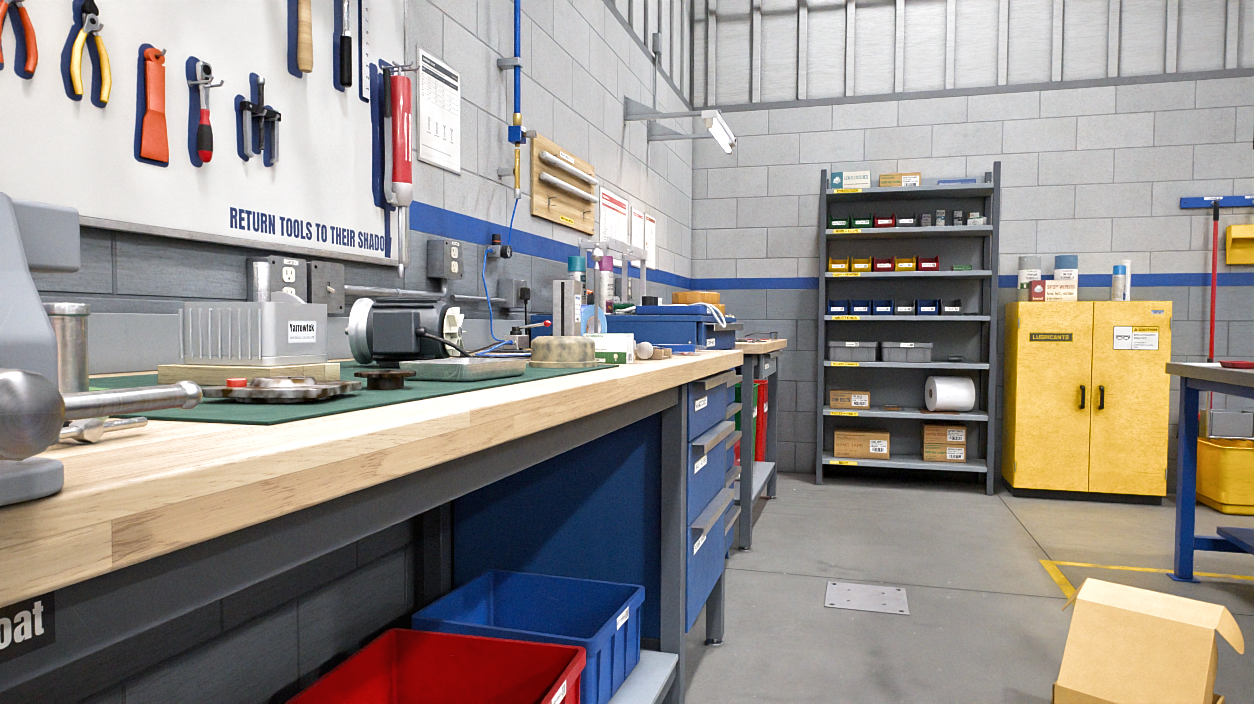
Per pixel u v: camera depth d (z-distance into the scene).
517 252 2.675
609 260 2.702
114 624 0.443
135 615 0.456
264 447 0.488
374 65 1.846
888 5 5.040
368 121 1.827
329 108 1.693
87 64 1.164
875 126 5.060
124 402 0.299
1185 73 4.584
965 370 4.944
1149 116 4.642
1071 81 4.746
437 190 2.164
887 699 2.078
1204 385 2.886
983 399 4.895
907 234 4.809
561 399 0.952
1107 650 1.922
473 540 2.042
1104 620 1.963
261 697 1.552
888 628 2.569
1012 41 4.853
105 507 0.377
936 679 2.199
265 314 0.918
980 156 4.898
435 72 2.136
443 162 2.184
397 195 1.865
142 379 1.015
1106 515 4.128
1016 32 4.845
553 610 1.867
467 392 0.888
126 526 0.388
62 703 1.162
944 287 4.959
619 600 1.815
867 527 3.855
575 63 3.183
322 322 1.006
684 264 5.211
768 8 5.245
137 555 0.394
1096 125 4.719
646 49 4.216
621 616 1.637
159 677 1.324
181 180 1.328
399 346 1.262
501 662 1.489
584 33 3.279
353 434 0.562
